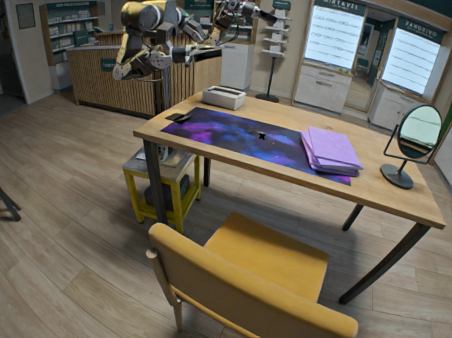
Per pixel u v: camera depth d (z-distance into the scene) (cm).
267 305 29.1
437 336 74.1
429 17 190.0
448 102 248.8
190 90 209.1
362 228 144.2
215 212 149.1
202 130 83.4
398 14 223.8
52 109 280.2
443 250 124.4
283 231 139.8
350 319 25.8
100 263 107.7
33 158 177.7
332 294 104.0
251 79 382.8
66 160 180.1
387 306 94.9
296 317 27.2
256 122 93.6
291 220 148.0
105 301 91.0
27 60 269.4
